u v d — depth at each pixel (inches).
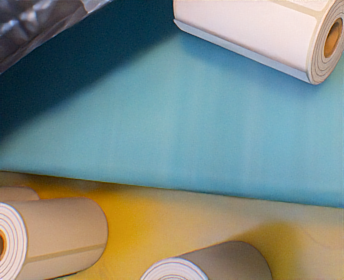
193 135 9.52
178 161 9.50
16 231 10.00
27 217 10.20
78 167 10.23
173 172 9.48
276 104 9.12
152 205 11.81
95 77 10.60
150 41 10.36
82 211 11.60
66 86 10.79
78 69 10.80
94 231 11.61
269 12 7.95
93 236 11.55
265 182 8.85
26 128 10.88
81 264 11.43
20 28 9.36
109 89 10.41
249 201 11.06
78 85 10.70
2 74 11.48
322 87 8.92
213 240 11.12
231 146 9.22
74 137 10.41
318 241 10.38
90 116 10.40
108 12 10.90
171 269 8.74
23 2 9.21
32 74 11.19
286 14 7.84
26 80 11.20
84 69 10.74
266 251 10.68
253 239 10.83
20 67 11.35
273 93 9.19
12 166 10.86
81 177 10.31
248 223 10.95
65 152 10.40
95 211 11.96
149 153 9.74
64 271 11.09
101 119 10.30
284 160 8.83
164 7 10.44
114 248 11.87
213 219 11.24
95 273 11.88
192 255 9.07
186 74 9.89
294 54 7.82
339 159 8.52
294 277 10.37
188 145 9.51
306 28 7.68
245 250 10.34
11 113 11.12
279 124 9.02
